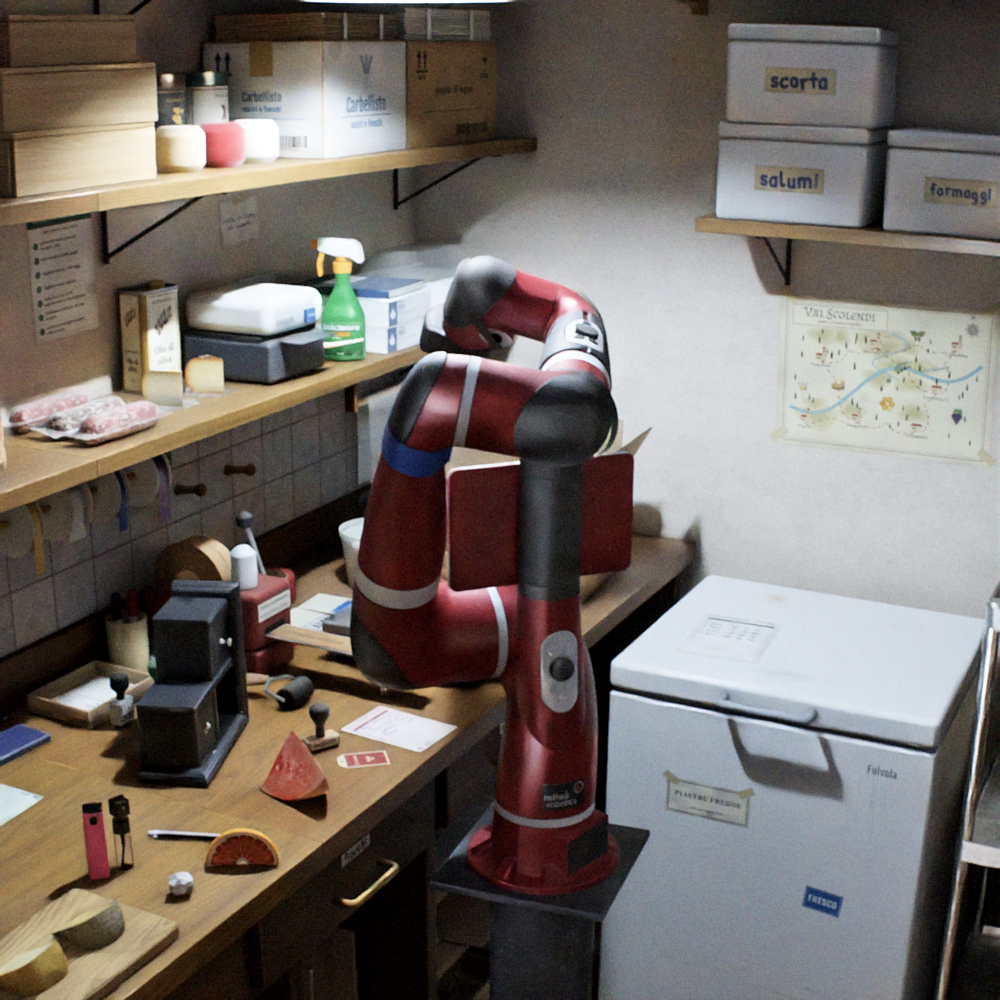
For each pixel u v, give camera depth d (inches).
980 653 109.59
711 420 123.64
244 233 109.51
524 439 65.89
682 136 118.28
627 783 108.60
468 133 115.47
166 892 73.39
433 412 65.95
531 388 65.89
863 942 103.11
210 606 88.42
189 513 107.93
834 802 101.36
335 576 118.30
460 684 98.10
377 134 104.20
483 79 116.20
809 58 102.79
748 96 105.33
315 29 97.09
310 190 116.43
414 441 66.85
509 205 126.84
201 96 96.39
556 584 74.80
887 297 114.19
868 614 115.00
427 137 110.36
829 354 117.44
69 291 93.85
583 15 119.27
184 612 87.50
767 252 117.66
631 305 124.19
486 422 65.80
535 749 76.94
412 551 70.96
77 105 78.48
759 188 106.94
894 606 116.66
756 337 119.96
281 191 113.01
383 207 126.45
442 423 66.04
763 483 122.99
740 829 105.30
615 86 119.70
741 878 106.31
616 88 119.70
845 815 101.23
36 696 92.82
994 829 103.71
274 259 113.56
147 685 95.77
